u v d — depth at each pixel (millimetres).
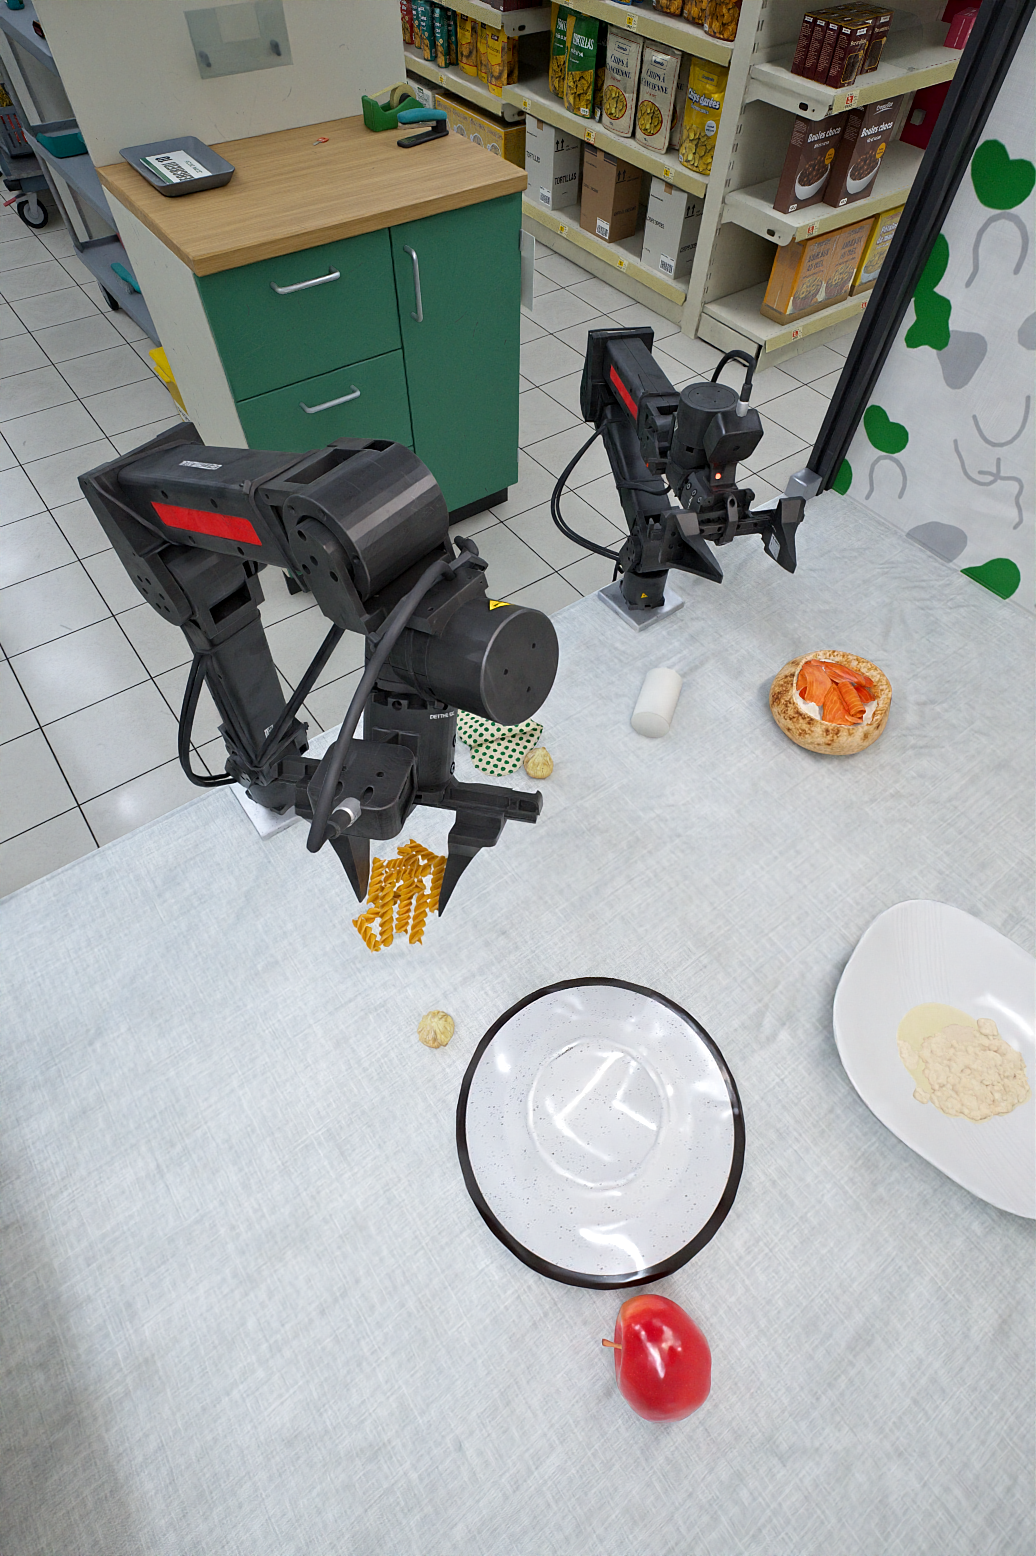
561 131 3313
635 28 2719
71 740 1940
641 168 2972
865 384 1097
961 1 2765
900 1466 578
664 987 780
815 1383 604
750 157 2706
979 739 971
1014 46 809
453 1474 570
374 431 1972
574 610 1089
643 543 959
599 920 821
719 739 963
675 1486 569
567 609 1090
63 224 3634
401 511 363
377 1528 553
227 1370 601
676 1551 550
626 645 1052
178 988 770
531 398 2884
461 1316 623
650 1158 639
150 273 1748
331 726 1983
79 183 2521
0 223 3621
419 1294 631
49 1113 703
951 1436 588
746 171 2737
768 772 936
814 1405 597
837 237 2809
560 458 2671
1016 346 948
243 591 594
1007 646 1065
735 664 1036
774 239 2684
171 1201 665
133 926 806
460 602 380
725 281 3047
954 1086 720
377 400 1915
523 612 369
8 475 2548
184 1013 756
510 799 457
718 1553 550
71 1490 562
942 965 774
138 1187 671
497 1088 703
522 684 387
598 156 3170
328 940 802
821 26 2293
